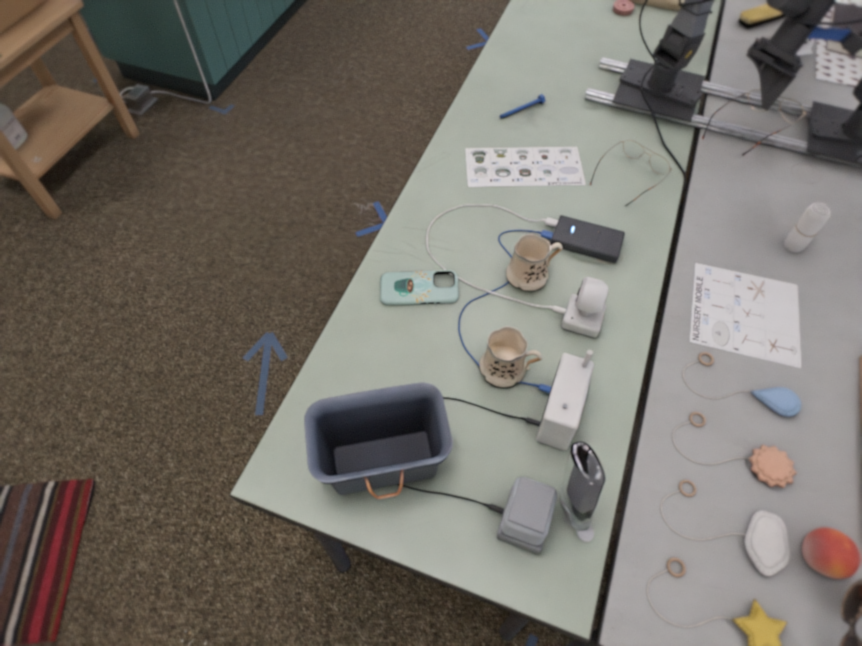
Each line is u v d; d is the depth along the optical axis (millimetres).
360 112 2675
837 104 1524
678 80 1540
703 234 1283
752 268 1231
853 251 1254
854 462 1001
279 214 2332
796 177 1378
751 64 1621
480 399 1070
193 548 1640
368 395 921
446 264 1242
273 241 2255
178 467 1768
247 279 2156
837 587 894
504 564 915
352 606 1557
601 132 1470
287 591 1578
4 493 1711
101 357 1979
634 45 1674
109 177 2453
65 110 2416
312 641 1513
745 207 1326
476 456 1011
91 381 1929
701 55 1645
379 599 1566
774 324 1154
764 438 1025
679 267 1234
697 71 1605
